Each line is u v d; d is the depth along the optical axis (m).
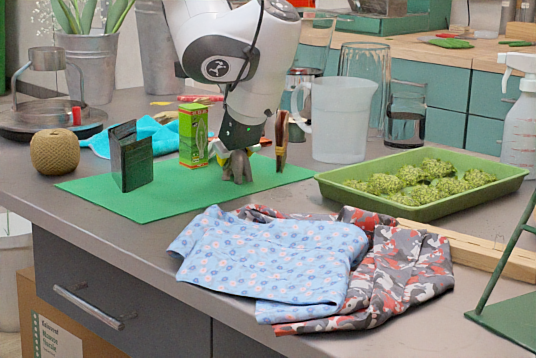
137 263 1.034
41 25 5.989
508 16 3.210
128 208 1.203
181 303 1.033
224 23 1.127
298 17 1.165
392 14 3.098
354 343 0.828
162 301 1.064
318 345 0.823
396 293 0.903
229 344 0.976
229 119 1.272
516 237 0.852
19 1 6.154
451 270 0.985
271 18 1.124
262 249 0.989
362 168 1.346
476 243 1.044
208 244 0.995
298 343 0.838
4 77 6.229
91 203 1.231
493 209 1.241
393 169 1.400
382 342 0.832
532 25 3.043
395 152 1.552
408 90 2.824
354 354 0.807
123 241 1.084
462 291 0.955
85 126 1.581
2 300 2.276
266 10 1.127
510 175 1.348
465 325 0.872
